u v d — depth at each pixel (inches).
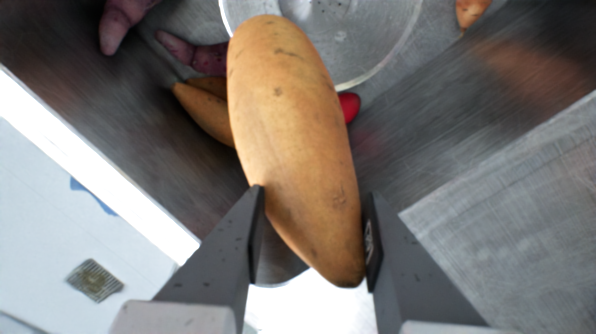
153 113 17.22
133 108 16.07
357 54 19.27
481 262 16.03
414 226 13.86
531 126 12.41
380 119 20.67
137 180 13.41
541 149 12.47
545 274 16.29
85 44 15.99
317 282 15.09
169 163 15.81
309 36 20.56
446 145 14.80
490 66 16.92
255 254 4.81
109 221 54.75
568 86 12.63
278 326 17.80
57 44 14.36
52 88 12.65
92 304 62.02
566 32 14.94
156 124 16.85
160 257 57.66
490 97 15.17
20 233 55.75
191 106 18.69
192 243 14.26
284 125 5.77
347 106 21.10
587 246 15.61
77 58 14.89
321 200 5.19
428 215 13.64
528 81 14.27
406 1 17.01
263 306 15.68
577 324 17.59
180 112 19.61
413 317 3.63
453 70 19.06
